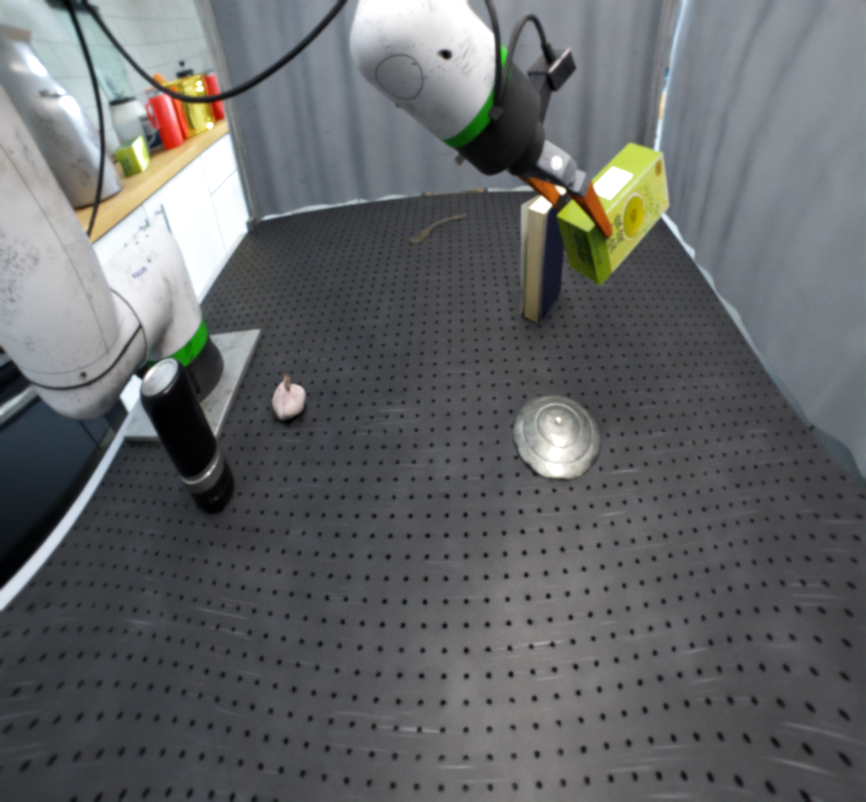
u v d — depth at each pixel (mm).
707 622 404
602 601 446
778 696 352
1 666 443
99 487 612
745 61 669
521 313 801
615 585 455
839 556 430
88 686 415
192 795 345
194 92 1406
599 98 1030
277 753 367
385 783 348
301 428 664
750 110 663
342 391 709
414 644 442
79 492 915
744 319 725
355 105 1065
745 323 722
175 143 1391
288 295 927
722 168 745
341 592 487
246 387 741
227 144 1624
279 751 368
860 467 499
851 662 368
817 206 542
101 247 990
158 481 613
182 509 575
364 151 1137
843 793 317
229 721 386
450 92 334
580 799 321
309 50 978
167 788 350
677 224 1001
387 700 403
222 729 381
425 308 837
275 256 1065
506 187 1188
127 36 1640
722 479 520
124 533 550
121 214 1035
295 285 951
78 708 402
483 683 407
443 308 832
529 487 559
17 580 516
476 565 497
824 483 492
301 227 1162
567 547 497
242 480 606
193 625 458
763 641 382
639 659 395
